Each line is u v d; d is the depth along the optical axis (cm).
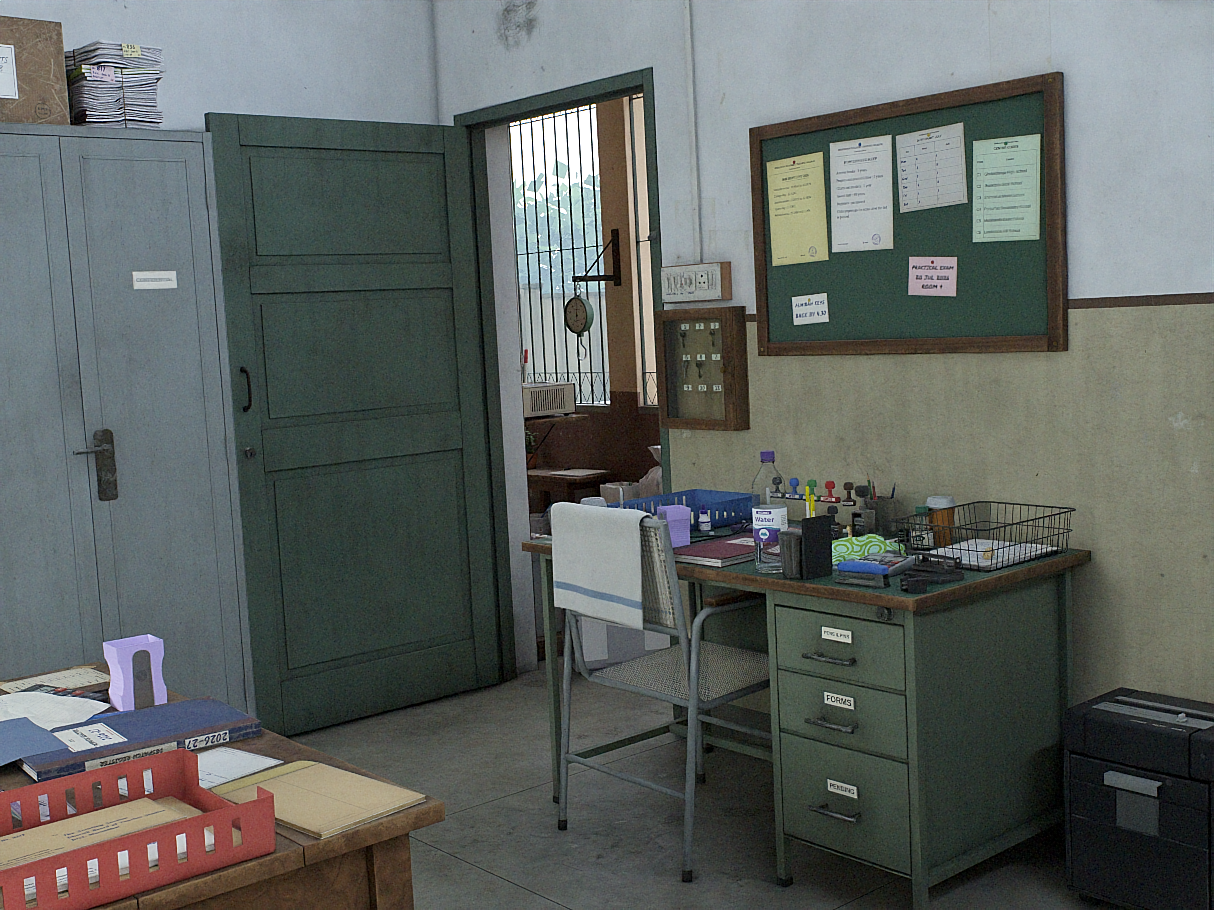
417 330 503.4
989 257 349.8
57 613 390.2
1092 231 329.7
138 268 401.2
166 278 406.7
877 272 376.5
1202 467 315.3
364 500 492.6
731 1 408.4
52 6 432.0
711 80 417.7
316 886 177.4
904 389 375.7
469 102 510.2
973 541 349.2
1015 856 346.3
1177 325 316.3
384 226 492.9
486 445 529.4
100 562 397.5
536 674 547.3
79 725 220.6
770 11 397.6
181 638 414.3
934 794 308.8
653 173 440.7
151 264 403.6
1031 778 334.0
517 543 546.6
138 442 403.3
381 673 499.4
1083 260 332.2
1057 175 332.0
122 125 408.6
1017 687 328.5
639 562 339.9
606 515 347.5
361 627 494.0
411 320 501.7
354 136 483.2
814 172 389.3
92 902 154.2
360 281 487.1
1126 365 326.7
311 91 490.9
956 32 352.1
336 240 481.1
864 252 379.1
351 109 501.6
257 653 468.3
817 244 391.1
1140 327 323.1
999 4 342.1
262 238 463.6
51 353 386.2
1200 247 310.5
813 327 395.5
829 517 320.4
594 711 492.0
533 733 469.6
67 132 386.5
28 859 161.6
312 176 474.3
